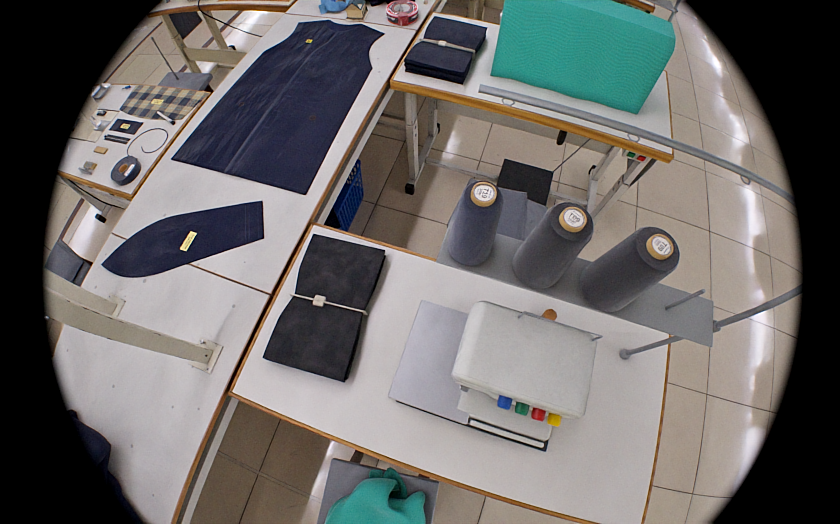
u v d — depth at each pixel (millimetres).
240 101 1220
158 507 715
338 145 1126
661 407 802
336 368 810
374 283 897
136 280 949
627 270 446
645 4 1537
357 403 821
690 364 1557
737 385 1505
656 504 1325
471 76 1252
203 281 946
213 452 850
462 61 1209
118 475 737
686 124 2170
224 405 873
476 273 587
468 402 698
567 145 2074
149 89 1290
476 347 583
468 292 925
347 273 903
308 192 1056
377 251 926
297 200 1045
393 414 811
